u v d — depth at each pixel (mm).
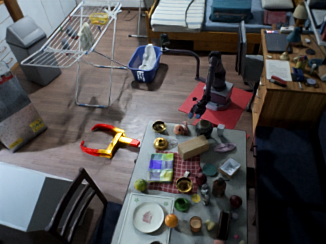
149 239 1537
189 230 1561
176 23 3690
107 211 1958
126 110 3301
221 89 2215
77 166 2793
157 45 4232
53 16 4547
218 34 3750
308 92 2279
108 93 3535
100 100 3454
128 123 3154
